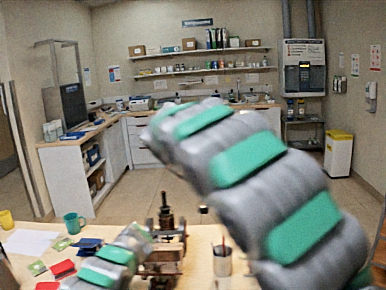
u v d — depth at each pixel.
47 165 2.736
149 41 4.163
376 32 2.353
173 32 4.091
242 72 4.198
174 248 0.913
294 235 0.217
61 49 3.227
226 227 0.261
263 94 4.275
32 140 2.635
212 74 4.250
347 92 3.245
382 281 1.494
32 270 0.977
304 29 3.883
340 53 3.288
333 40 3.449
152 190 3.483
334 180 3.225
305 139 4.440
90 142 3.297
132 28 4.115
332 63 3.603
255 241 0.222
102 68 4.356
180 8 3.961
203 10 3.944
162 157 0.495
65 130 2.918
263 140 0.272
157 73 4.107
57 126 2.787
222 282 0.901
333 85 3.505
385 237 1.406
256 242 0.222
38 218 2.748
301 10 3.792
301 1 3.745
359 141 3.025
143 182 3.750
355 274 0.224
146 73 4.155
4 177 4.341
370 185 2.769
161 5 3.967
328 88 3.863
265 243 0.222
